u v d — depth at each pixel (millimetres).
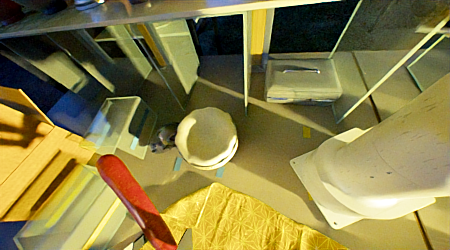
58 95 1827
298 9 1835
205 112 312
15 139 288
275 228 266
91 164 418
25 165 309
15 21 362
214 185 321
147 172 373
